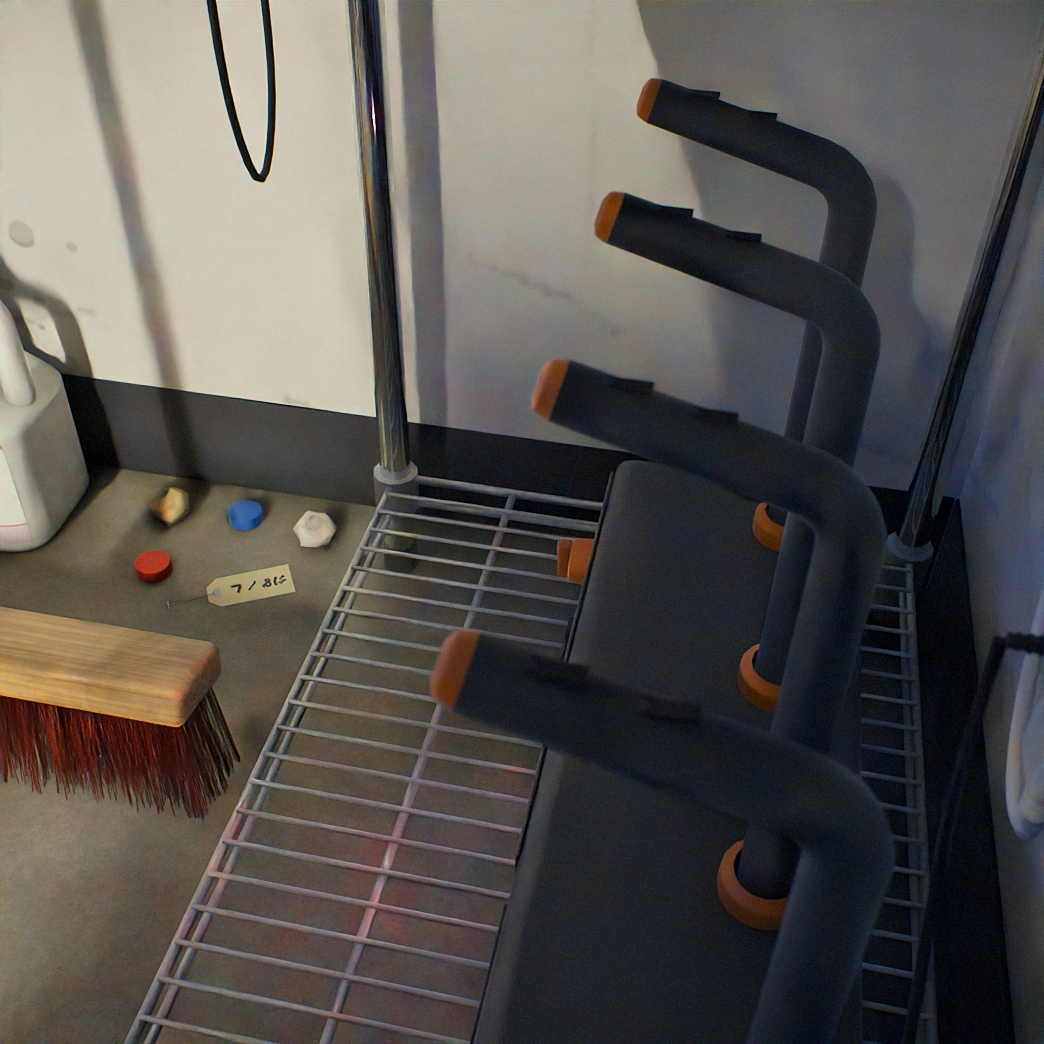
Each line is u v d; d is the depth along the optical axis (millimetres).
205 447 1092
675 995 543
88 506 1090
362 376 1008
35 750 826
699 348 925
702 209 853
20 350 967
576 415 415
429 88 838
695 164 833
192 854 817
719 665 696
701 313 905
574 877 589
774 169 627
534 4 787
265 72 855
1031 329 813
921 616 1001
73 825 833
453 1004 739
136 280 993
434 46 818
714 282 526
